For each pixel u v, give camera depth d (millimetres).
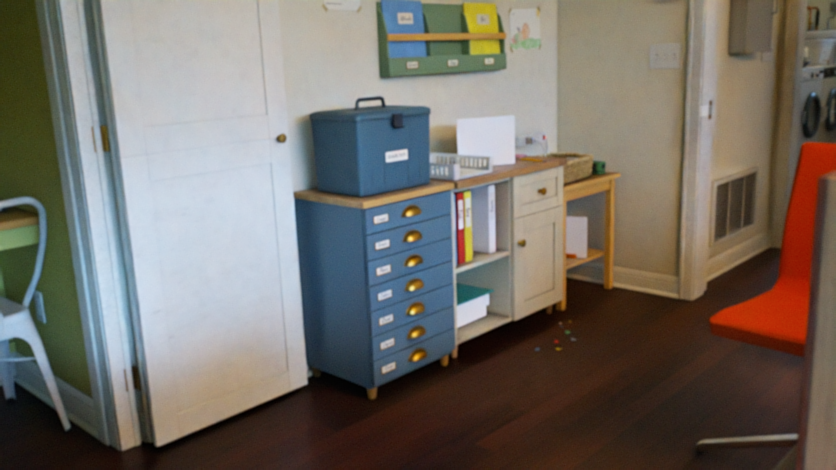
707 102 3676
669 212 3851
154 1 2355
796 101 4586
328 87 3016
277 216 2790
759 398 2756
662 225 3891
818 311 736
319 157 2871
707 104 3679
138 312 2451
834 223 711
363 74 3140
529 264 3483
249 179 2691
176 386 2581
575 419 2653
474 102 3675
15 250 2945
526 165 3373
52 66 2318
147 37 2353
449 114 3555
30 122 2598
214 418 2700
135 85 2336
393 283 2824
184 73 2459
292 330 2909
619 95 3918
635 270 4042
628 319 3613
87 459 2513
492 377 3025
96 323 2488
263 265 2782
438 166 3083
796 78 4535
